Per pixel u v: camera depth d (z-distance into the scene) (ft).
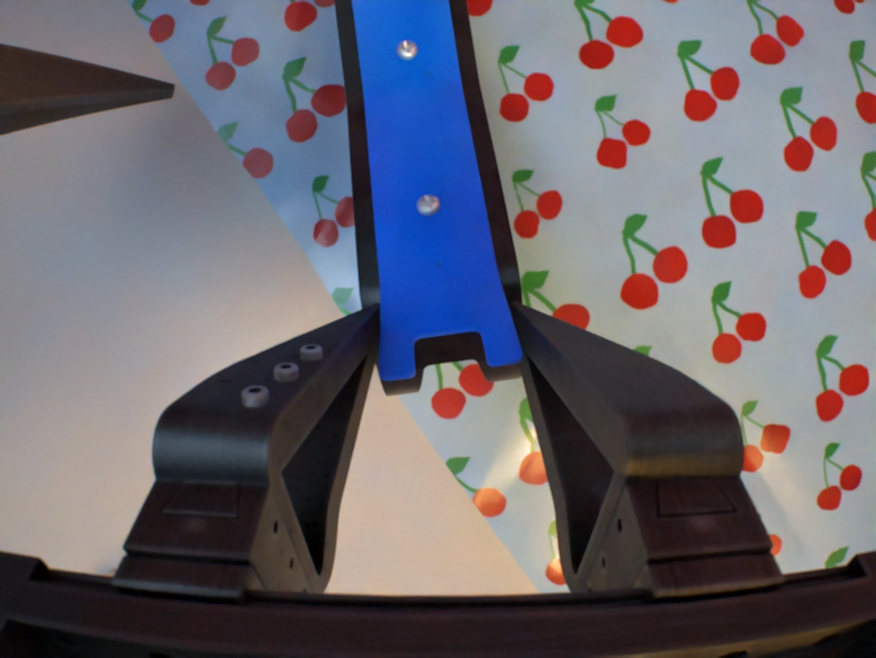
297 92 0.742
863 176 0.658
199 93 0.758
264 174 0.754
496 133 0.716
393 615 0.192
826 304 0.682
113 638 0.178
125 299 0.795
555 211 0.712
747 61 0.669
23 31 0.790
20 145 0.802
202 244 0.775
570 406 0.315
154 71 0.767
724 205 0.690
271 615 0.191
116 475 0.818
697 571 0.200
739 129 0.681
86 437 0.820
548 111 0.706
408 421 0.759
